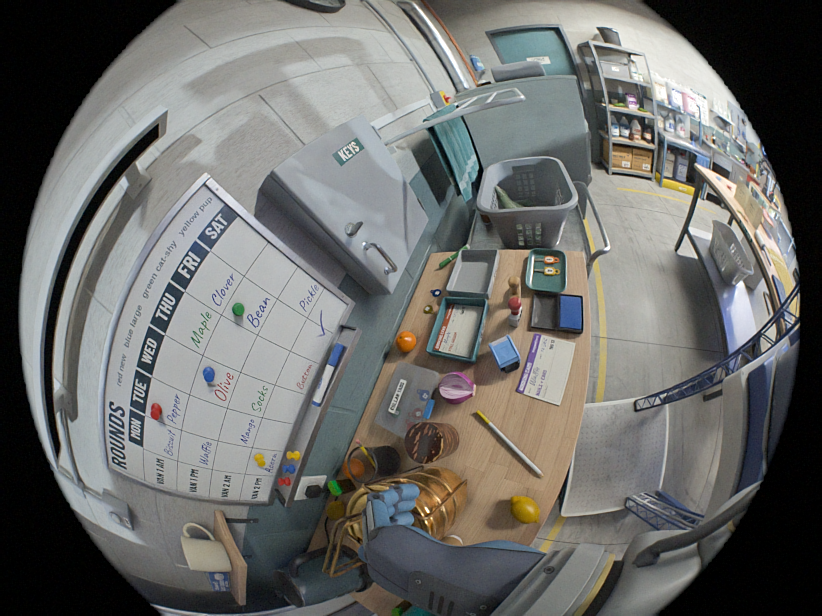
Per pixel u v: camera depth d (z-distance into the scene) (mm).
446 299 541
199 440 172
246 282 253
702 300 407
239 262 239
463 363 451
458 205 903
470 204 1045
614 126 809
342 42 209
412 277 646
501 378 390
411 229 487
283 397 317
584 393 283
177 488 98
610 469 448
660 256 770
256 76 130
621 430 514
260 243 262
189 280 175
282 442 308
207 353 205
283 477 288
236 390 243
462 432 370
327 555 94
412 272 643
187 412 165
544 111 527
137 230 89
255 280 265
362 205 351
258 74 130
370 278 418
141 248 103
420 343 539
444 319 528
